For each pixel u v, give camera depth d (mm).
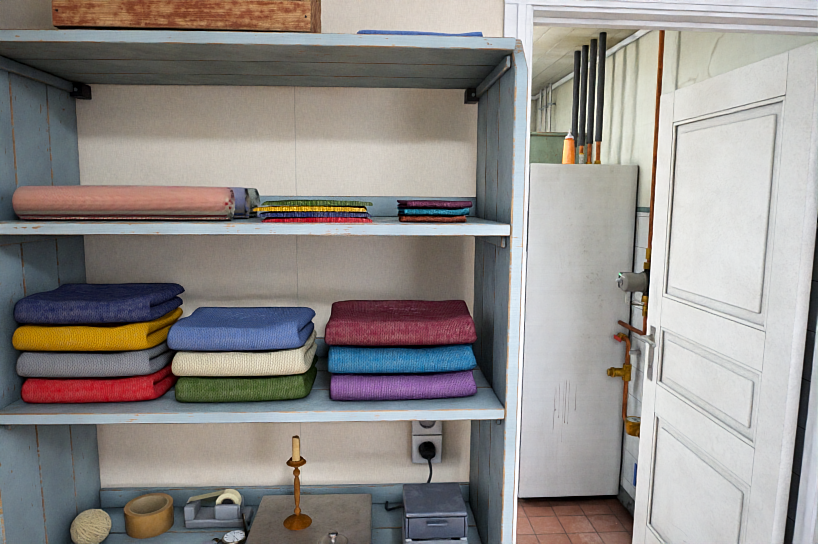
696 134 2016
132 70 1073
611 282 2838
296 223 929
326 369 1205
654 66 2621
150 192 956
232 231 923
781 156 1580
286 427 1349
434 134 1282
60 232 908
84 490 1241
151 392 996
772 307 1618
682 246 2112
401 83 1190
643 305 2575
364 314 1082
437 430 1333
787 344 1557
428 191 1297
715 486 1897
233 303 1305
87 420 949
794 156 1530
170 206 954
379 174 1286
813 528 1517
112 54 950
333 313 1097
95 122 1238
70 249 1189
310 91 1255
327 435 1357
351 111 1265
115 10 878
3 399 969
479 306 1235
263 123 1258
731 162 1815
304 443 1357
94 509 1180
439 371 1017
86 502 1249
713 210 1915
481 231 946
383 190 1291
